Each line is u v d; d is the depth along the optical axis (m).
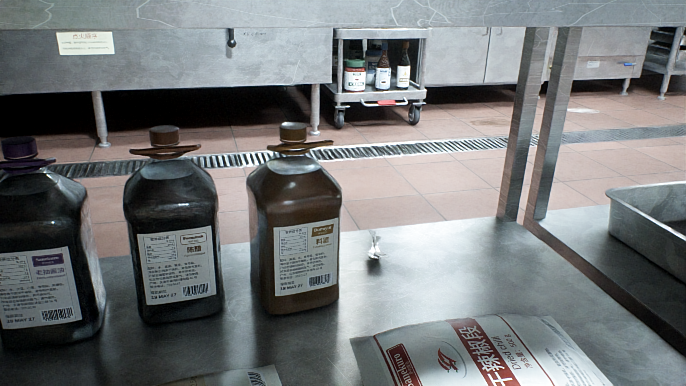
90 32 2.113
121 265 1.115
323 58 2.400
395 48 3.176
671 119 3.046
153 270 0.895
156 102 3.064
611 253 1.219
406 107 3.115
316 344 0.908
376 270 1.126
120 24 0.284
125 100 3.086
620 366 0.878
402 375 0.750
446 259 1.175
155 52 2.206
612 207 1.277
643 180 2.178
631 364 0.883
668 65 3.402
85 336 0.895
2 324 0.848
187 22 0.293
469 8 0.332
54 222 0.805
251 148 2.396
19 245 0.803
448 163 2.293
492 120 2.918
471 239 1.261
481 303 1.029
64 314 0.864
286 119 2.825
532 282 1.100
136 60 2.198
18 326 0.852
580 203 1.954
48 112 2.824
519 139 1.261
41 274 0.827
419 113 2.748
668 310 1.024
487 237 1.272
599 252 1.221
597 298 1.054
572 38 1.192
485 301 1.035
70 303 0.860
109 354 0.871
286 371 0.847
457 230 1.301
